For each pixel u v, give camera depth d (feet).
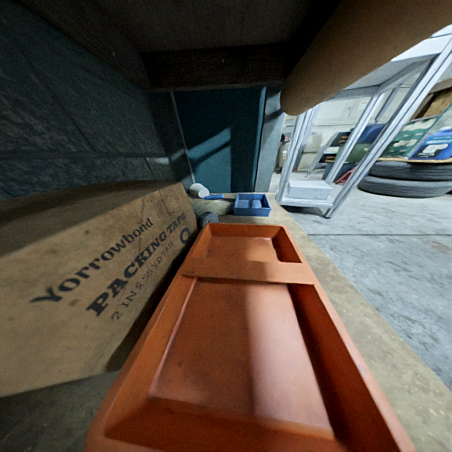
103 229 0.362
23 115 0.664
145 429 0.294
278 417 0.358
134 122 1.404
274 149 1.945
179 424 0.320
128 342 0.456
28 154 0.689
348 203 3.566
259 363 0.451
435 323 1.063
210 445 0.273
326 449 0.296
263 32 1.093
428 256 1.728
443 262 1.631
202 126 2.009
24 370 0.232
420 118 4.610
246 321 0.566
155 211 0.586
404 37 0.405
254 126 1.990
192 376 0.429
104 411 0.289
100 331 0.361
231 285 0.723
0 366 0.208
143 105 1.567
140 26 1.013
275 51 1.234
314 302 0.537
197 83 1.402
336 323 0.426
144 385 0.389
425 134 3.852
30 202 0.479
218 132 2.060
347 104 7.237
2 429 0.358
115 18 0.950
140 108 1.494
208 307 0.622
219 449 0.266
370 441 0.293
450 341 0.962
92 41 0.841
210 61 1.290
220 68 1.320
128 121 1.324
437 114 4.434
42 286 0.251
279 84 1.432
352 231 2.315
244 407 0.373
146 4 0.868
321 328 0.481
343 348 0.385
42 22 0.731
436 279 1.421
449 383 0.790
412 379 0.418
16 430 0.356
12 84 0.631
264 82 1.385
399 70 1.640
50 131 0.761
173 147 1.966
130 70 1.139
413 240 2.041
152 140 1.711
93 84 0.996
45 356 0.257
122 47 1.057
